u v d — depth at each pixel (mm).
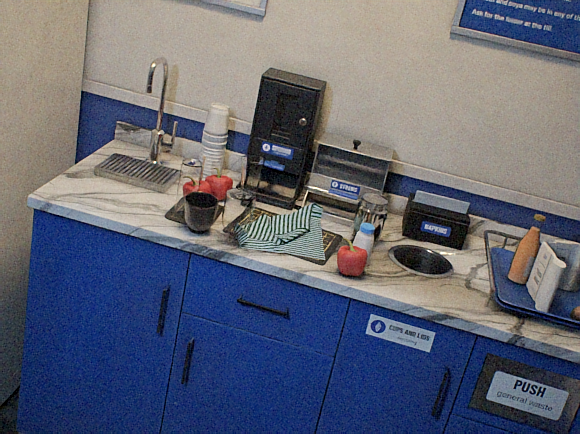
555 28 2097
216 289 1977
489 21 2125
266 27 2267
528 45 2120
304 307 1941
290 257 1949
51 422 2258
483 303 1932
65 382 2194
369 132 2315
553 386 1879
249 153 2272
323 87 2201
